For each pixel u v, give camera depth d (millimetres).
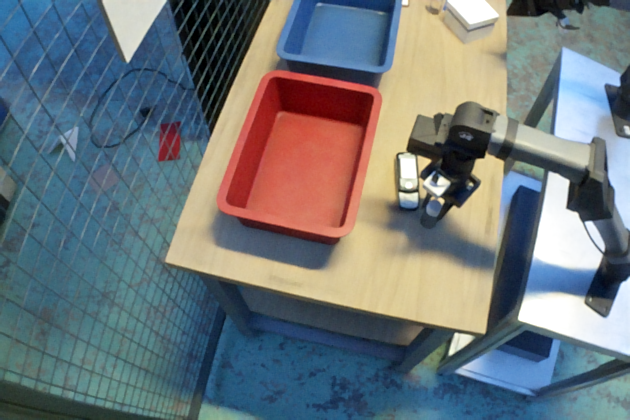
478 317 1010
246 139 1042
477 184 955
